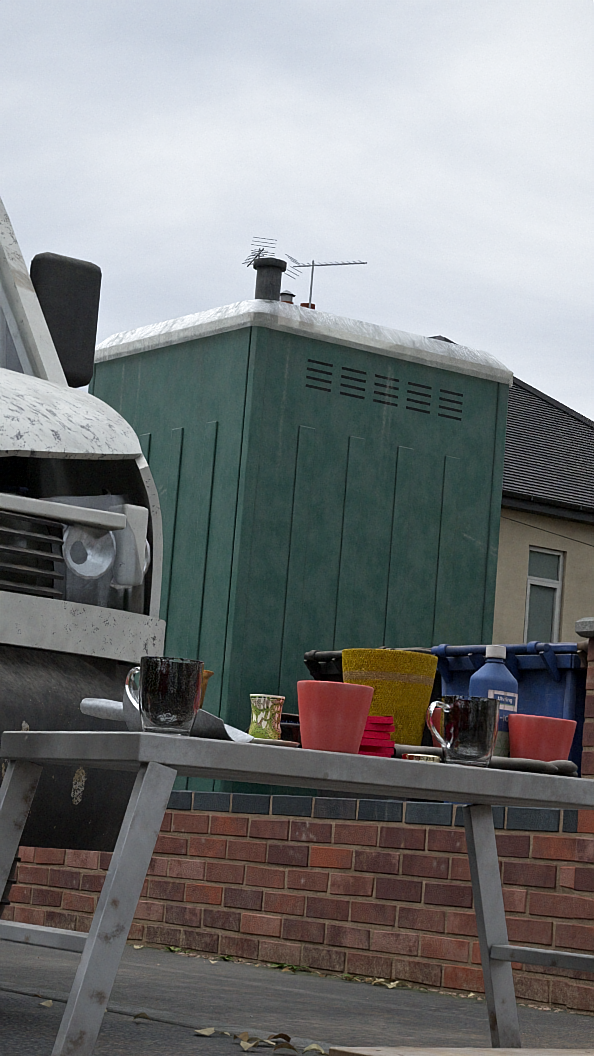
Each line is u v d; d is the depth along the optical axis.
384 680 3.512
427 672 3.541
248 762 3.062
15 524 4.969
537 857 6.227
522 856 6.279
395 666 3.513
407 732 3.522
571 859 6.119
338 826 6.964
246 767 3.059
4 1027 4.257
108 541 4.543
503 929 3.757
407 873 6.667
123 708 3.193
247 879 7.310
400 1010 5.553
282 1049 4.248
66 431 4.566
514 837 6.316
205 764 3.024
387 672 3.512
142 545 4.624
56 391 4.822
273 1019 4.960
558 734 3.561
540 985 6.148
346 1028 4.867
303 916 7.046
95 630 4.424
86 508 4.463
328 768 3.132
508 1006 3.752
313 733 3.182
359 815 6.887
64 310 5.511
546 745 3.557
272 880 7.199
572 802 3.369
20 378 4.813
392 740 3.513
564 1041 4.970
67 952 6.996
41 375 5.121
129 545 4.606
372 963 6.736
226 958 7.194
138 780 2.982
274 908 7.169
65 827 4.374
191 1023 4.611
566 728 3.568
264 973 6.693
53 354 5.171
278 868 7.187
